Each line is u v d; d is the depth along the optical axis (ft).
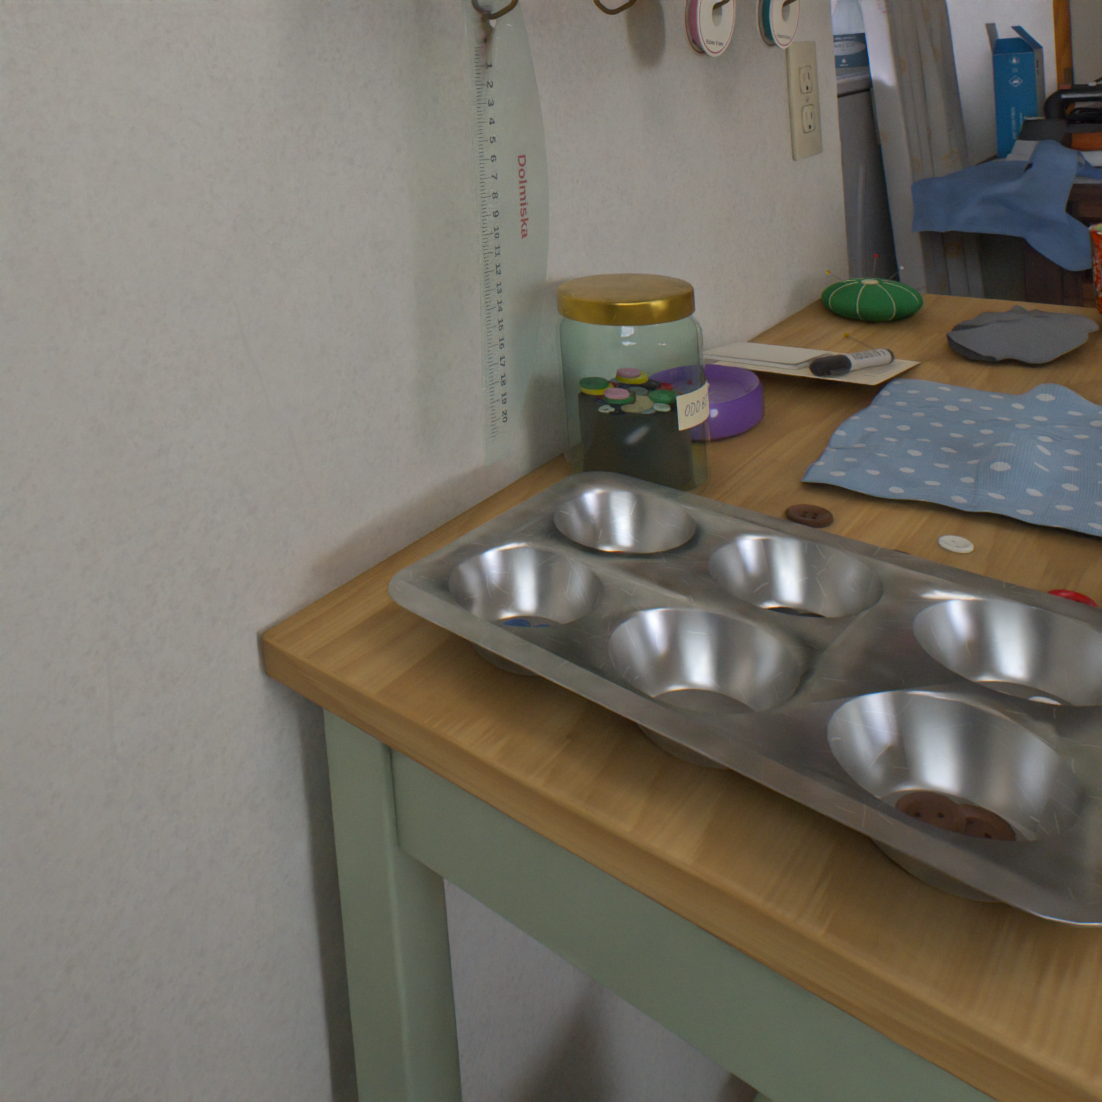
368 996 1.537
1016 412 2.084
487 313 1.702
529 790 1.183
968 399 2.181
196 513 1.485
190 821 1.460
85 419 1.360
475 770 1.243
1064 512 1.649
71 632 1.336
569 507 1.704
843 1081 1.023
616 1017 2.250
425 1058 1.514
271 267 1.602
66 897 1.319
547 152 2.164
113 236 1.400
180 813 1.448
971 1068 0.856
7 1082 1.255
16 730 1.277
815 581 1.476
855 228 6.697
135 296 1.422
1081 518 1.625
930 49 7.159
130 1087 1.377
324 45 1.701
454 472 1.909
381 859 1.485
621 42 2.400
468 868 1.383
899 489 1.793
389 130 1.809
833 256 3.334
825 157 3.311
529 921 1.311
